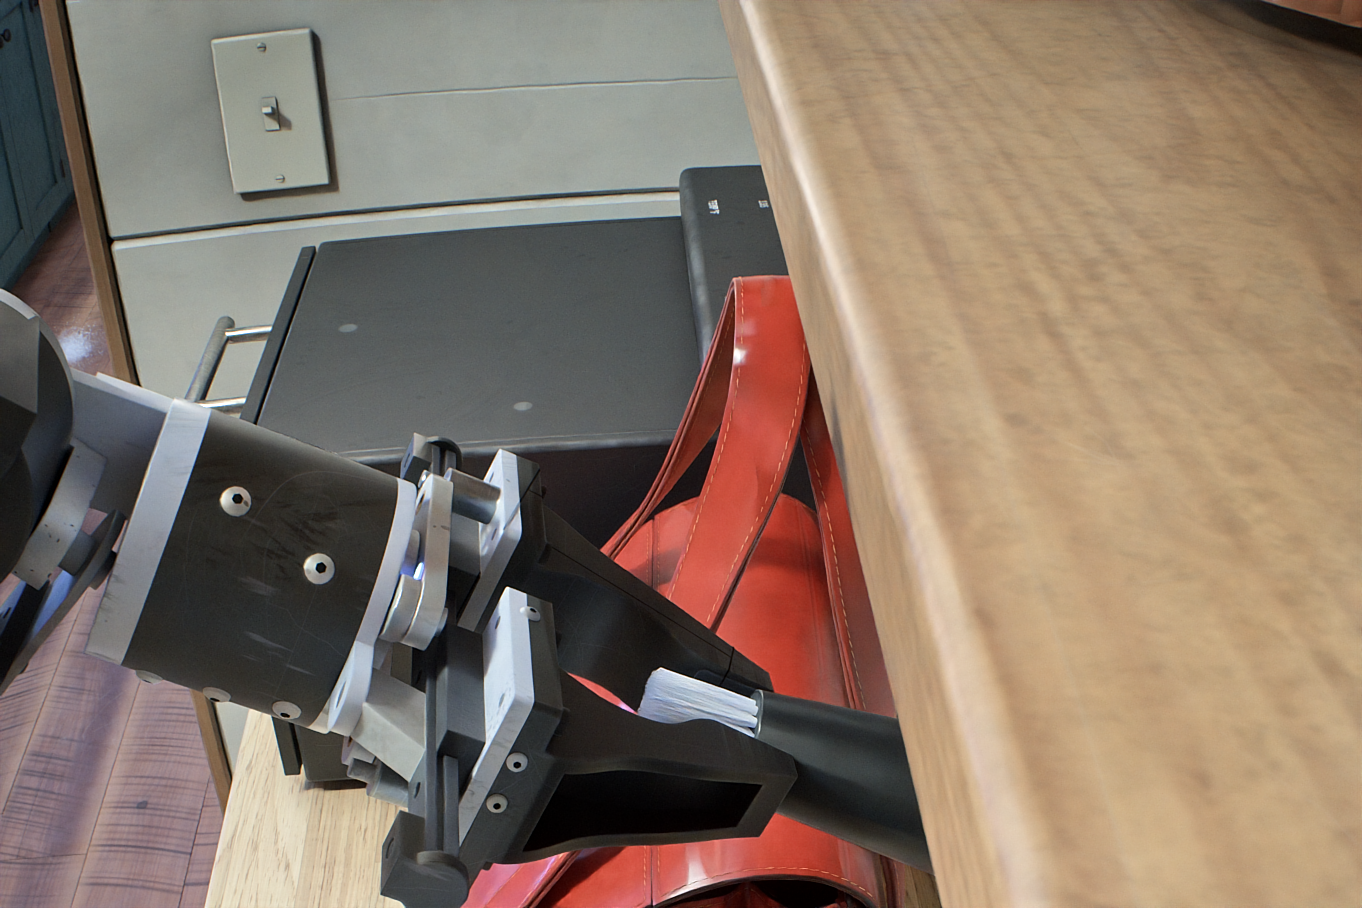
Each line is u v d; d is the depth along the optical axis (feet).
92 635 1.074
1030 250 0.637
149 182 3.660
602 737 1.125
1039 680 0.430
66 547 1.083
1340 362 0.569
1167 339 0.579
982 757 0.414
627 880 2.175
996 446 0.519
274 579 1.072
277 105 3.556
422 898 0.991
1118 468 0.510
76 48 3.419
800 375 1.999
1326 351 0.576
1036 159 0.717
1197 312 0.597
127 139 3.582
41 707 8.580
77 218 13.972
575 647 1.331
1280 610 0.454
